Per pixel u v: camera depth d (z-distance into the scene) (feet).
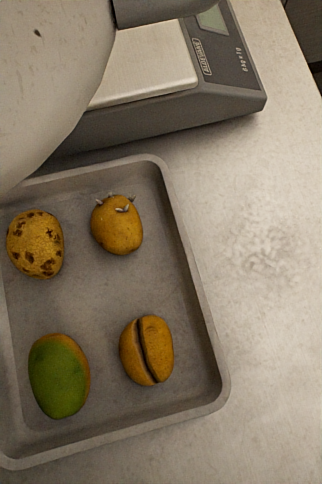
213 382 1.125
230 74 1.258
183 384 1.147
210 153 1.377
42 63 0.325
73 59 0.340
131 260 1.254
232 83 1.245
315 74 5.004
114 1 0.364
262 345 1.189
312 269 1.258
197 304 1.149
